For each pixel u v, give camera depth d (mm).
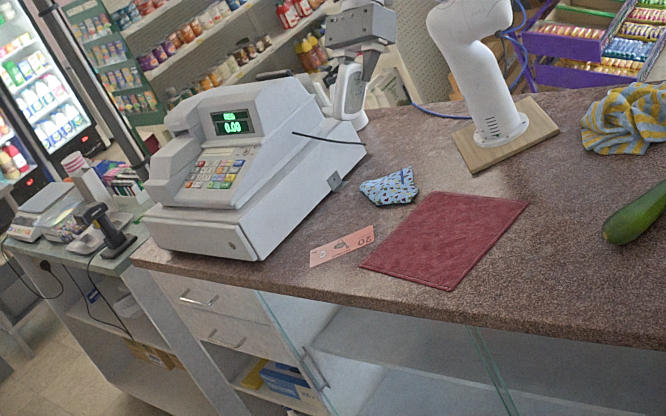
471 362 1468
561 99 1650
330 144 1787
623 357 1289
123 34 4623
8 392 3702
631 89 1441
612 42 3306
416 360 1550
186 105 1898
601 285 1081
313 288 1449
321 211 1719
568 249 1191
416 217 1499
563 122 1557
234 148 1761
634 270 1073
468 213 1423
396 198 1580
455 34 1506
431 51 3980
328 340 1753
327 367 1804
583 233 1208
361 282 1390
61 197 2791
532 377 1355
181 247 1813
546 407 1597
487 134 1595
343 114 1168
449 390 1787
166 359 2998
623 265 1094
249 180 1658
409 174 1674
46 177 6533
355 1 1246
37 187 6462
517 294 1156
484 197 1445
